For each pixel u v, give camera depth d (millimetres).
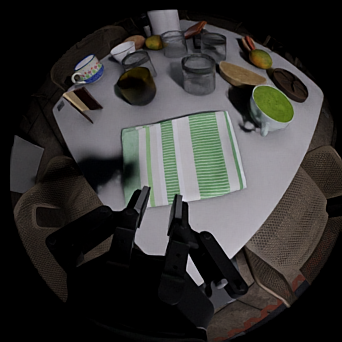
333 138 931
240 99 321
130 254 73
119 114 353
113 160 329
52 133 1369
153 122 334
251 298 811
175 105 336
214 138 293
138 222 122
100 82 399
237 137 304
